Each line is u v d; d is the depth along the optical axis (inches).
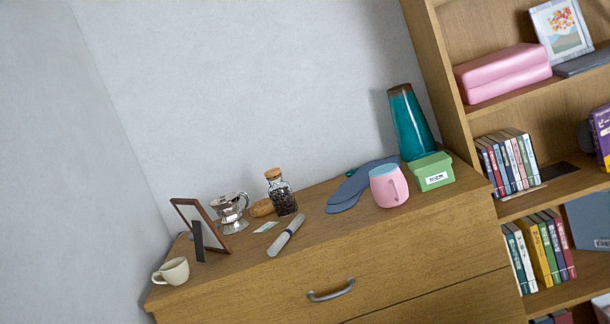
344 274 50.84
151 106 65.08
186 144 66.18
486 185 49.04
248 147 66.45
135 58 63.83
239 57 64.11
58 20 57.73
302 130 66.17
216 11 62.92
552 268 62.60
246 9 62.95
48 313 38.18
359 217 52.31
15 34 47.51
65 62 55.75
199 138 66.06
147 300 51.37
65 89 53.52
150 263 59.21
